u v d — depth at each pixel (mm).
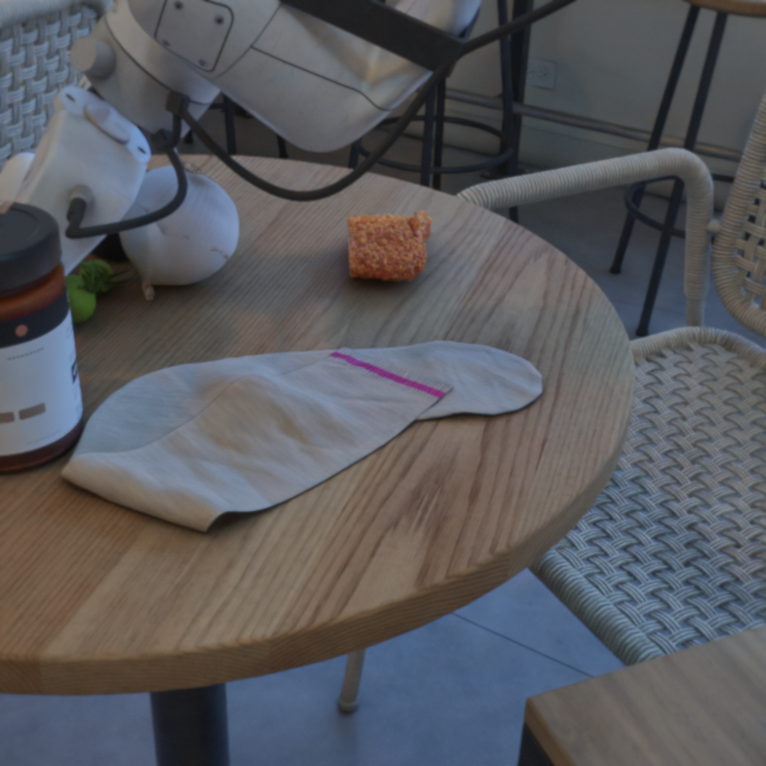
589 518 1067
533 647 1530
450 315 741
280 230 848
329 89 556
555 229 2739
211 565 523
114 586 508
